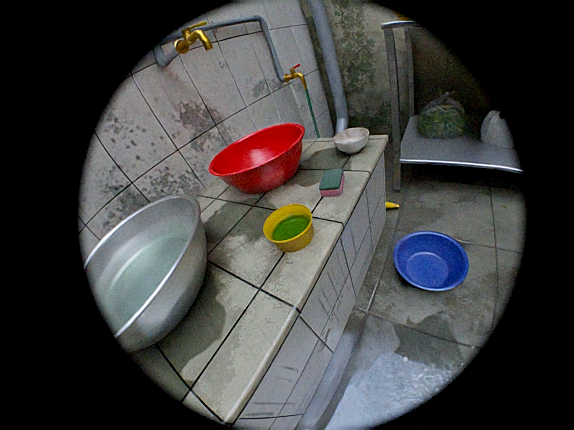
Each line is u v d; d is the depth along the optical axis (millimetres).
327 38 1086
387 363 528
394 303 650
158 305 275
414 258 741
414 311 609
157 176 643
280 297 340
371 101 1323
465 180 943
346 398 492
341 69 1262
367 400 472
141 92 543
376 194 693
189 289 337
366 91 1291
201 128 744
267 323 312
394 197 1016
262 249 439
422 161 849
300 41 1117
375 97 1290
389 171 1188
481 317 516
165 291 283
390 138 1443
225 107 812
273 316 318
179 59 612
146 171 611
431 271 682
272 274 381
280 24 957
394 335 578
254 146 771
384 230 885
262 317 322
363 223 613
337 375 546
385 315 631
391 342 567
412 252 750
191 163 738
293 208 448
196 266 353
